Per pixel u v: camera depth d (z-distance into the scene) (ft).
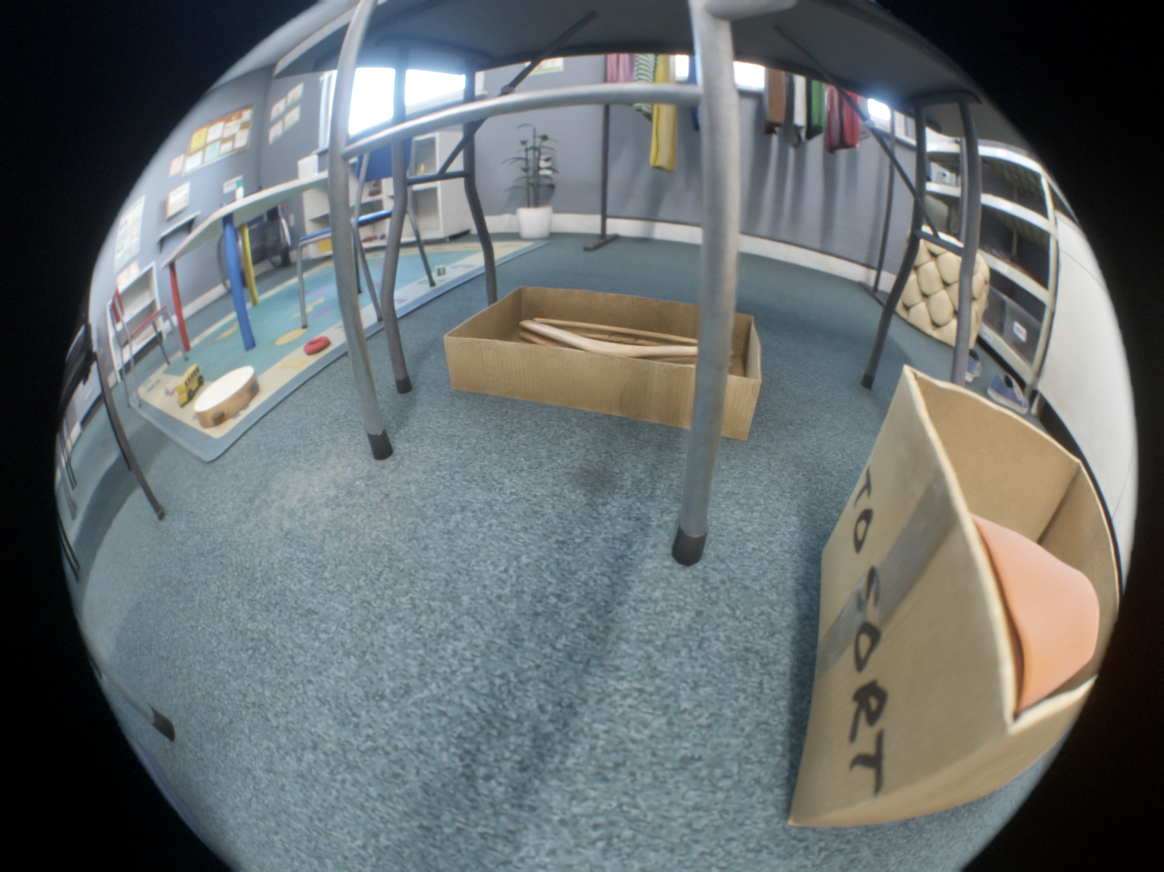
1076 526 0.635
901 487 0.794
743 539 1.507
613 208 6.477
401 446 1.909
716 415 1.048
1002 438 0.881
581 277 4.215
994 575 0.587
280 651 1.031
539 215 6.089
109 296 2.674
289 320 3.769
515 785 0.840
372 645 1.122
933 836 0.450
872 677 0.666
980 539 0.668
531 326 2.689
